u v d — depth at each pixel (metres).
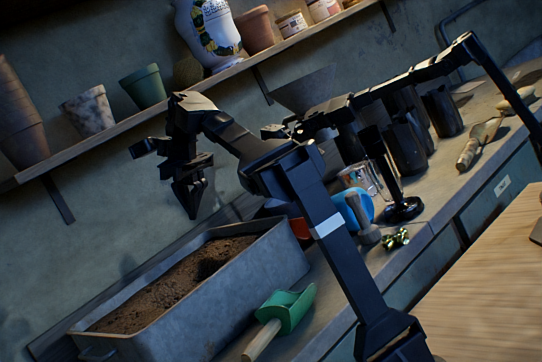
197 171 1.127
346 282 0.836
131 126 1.459
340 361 1.152
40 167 1.307
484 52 1.157
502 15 3.190
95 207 1.629
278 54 2.137
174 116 1.082
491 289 1.164
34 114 1.383
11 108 1.345
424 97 1.959
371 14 2.501
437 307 1.197
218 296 1.266
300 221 1.694
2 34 1.546
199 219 1.827
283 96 1.572
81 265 1.580
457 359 1.012
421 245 1.352
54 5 1.575
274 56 2.124
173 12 1.886
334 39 2.334
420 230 1.359
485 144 1.701
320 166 0.854
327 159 2.165
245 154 0.907
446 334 1.095
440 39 2.790
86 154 1.636
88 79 1.673
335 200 1.511
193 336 1.215
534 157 1.742
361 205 1.413
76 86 1.648
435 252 1.386
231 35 1.762
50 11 1.616
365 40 2.450
